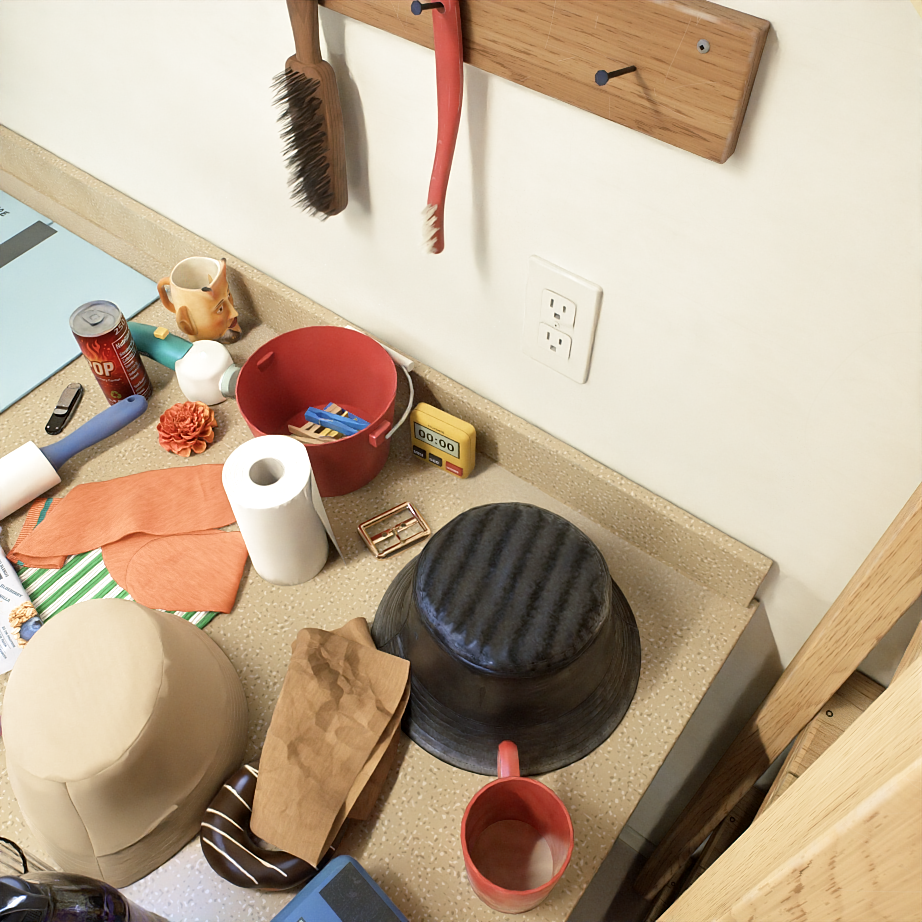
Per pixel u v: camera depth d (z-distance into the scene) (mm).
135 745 632
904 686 264
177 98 906
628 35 529
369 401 969
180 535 882
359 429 941
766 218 573
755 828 402
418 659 744
